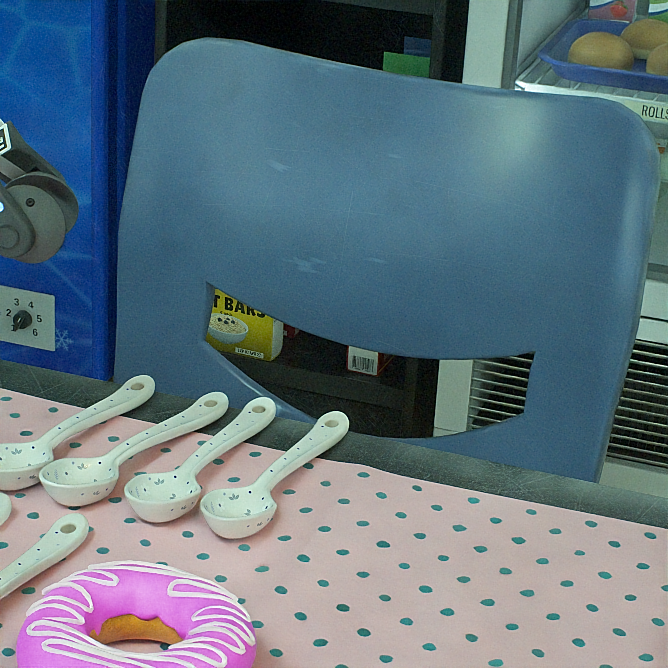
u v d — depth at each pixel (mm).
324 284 1450
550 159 1357
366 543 876
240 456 953
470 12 2143
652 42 2354
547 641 804
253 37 2677
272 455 956
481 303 1398
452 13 2243
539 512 915
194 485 892
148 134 1451
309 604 821
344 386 2475
